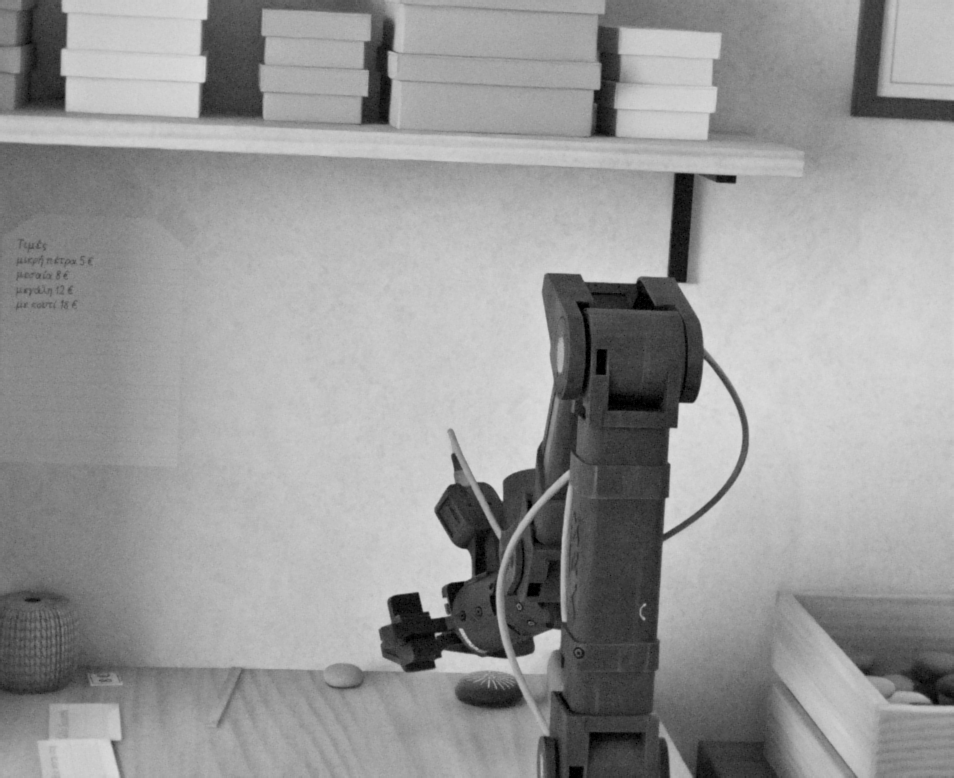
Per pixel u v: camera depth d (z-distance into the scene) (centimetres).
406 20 164.4
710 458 190.6
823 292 188.9
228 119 166.5
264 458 186.3
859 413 191.3
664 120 171.1
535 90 166.9
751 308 188.5
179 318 183.2
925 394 191.6
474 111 166.5
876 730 160.1
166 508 186.2
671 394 135.3
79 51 164.0
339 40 167.2
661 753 140.2
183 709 177.9
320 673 188.8
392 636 166.2
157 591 187.5
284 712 178.5
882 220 188.3
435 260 184.8
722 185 186.2
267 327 184.3
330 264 183.9
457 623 169.0
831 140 186.5
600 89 173.9
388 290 184.8
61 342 182.6
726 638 193.8
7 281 181.1
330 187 182.7
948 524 194.1
